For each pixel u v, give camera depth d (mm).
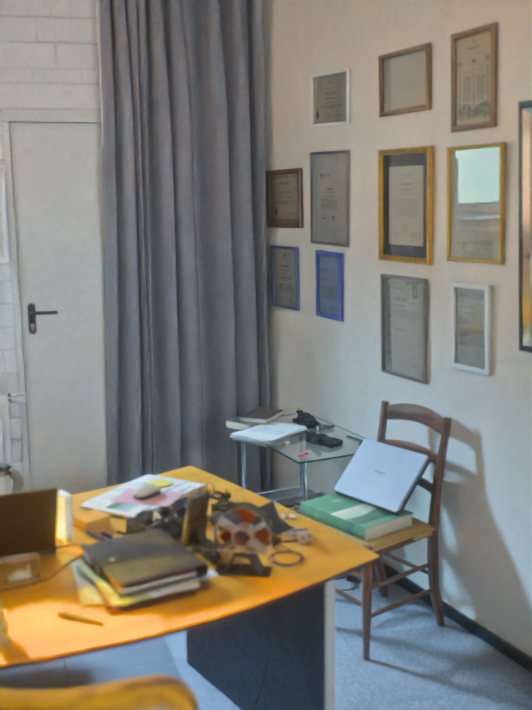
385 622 3922
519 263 3295
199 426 5136
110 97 4736
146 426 5094
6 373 5045
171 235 4917
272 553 2756
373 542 3593
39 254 4990
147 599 2417
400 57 3904
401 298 4053
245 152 4932
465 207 3610
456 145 3642
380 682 3453
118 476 5214
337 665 3577
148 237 4895
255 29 4862
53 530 2724
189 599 2457
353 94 4276
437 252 3812
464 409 3744
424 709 3274
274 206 5071
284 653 2995
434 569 3800
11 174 4865
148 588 2444
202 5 4832
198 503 2784
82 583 2549
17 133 4859
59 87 4855
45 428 5157
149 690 1755
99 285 5093
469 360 3675
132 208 4843
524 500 3470
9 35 4757
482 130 3497
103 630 2293
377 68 4084
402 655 3648
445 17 3635
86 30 4841
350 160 4350
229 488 3351
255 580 2569
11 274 4960
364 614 3574
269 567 2642
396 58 3930
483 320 3572
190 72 4812
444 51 3658
